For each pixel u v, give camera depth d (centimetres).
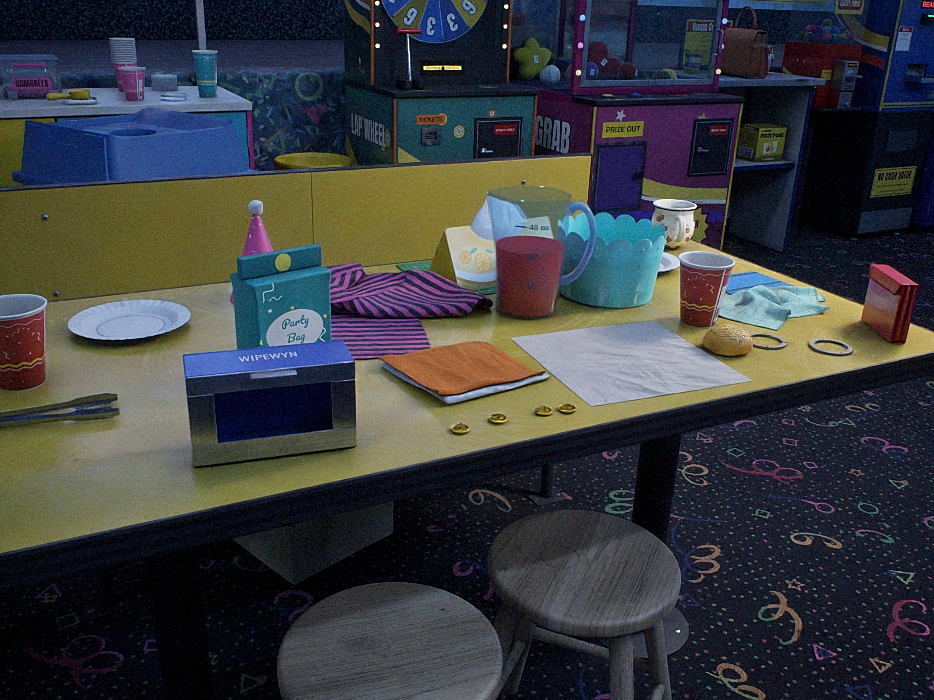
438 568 204.3
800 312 153.2
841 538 220.8
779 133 447.2
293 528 191.2
